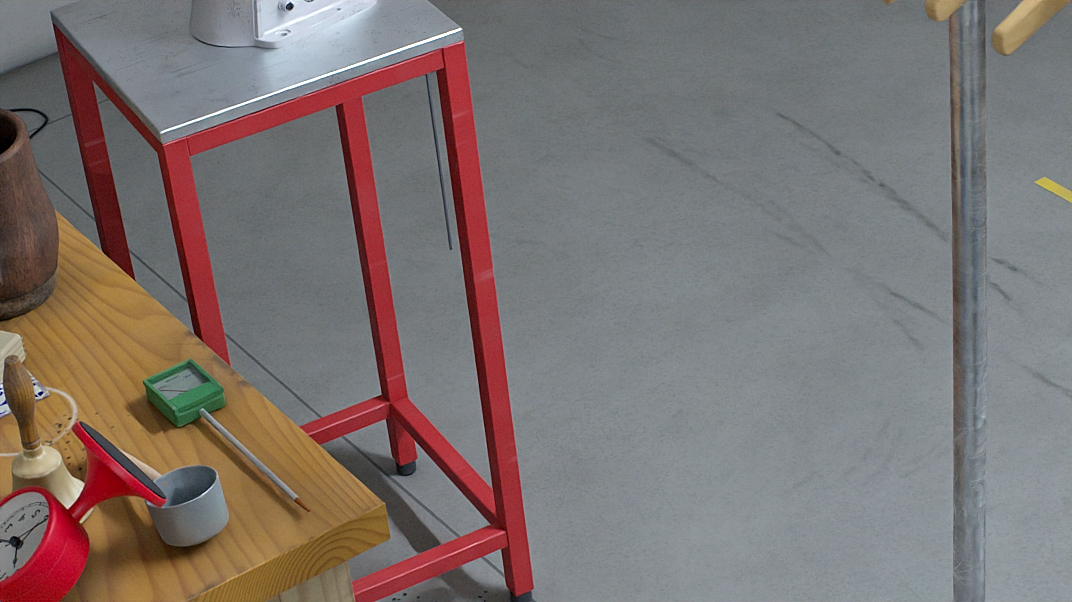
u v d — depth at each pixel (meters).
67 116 4.687
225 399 2.323
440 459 3.498
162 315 2.448
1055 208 4.104
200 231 2.904
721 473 3.623
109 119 4.661
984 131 2.212
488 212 4.261
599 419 3.757
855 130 4.365
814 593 3.390
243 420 2.293
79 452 2.277
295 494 2.179
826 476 3.594
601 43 4.709
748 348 3.868
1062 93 4.403
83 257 2.550
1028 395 3.700
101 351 2.407
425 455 3.727
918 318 3.888
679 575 3.449
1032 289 3.922
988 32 4.607
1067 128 4.305
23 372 2.127
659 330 3.930
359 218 3.443
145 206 4.390
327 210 4.318
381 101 4.610
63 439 2.296
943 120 4.365
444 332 3.983
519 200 4.283
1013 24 1.791
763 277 4.022
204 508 2.121
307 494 2.194
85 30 3.046
